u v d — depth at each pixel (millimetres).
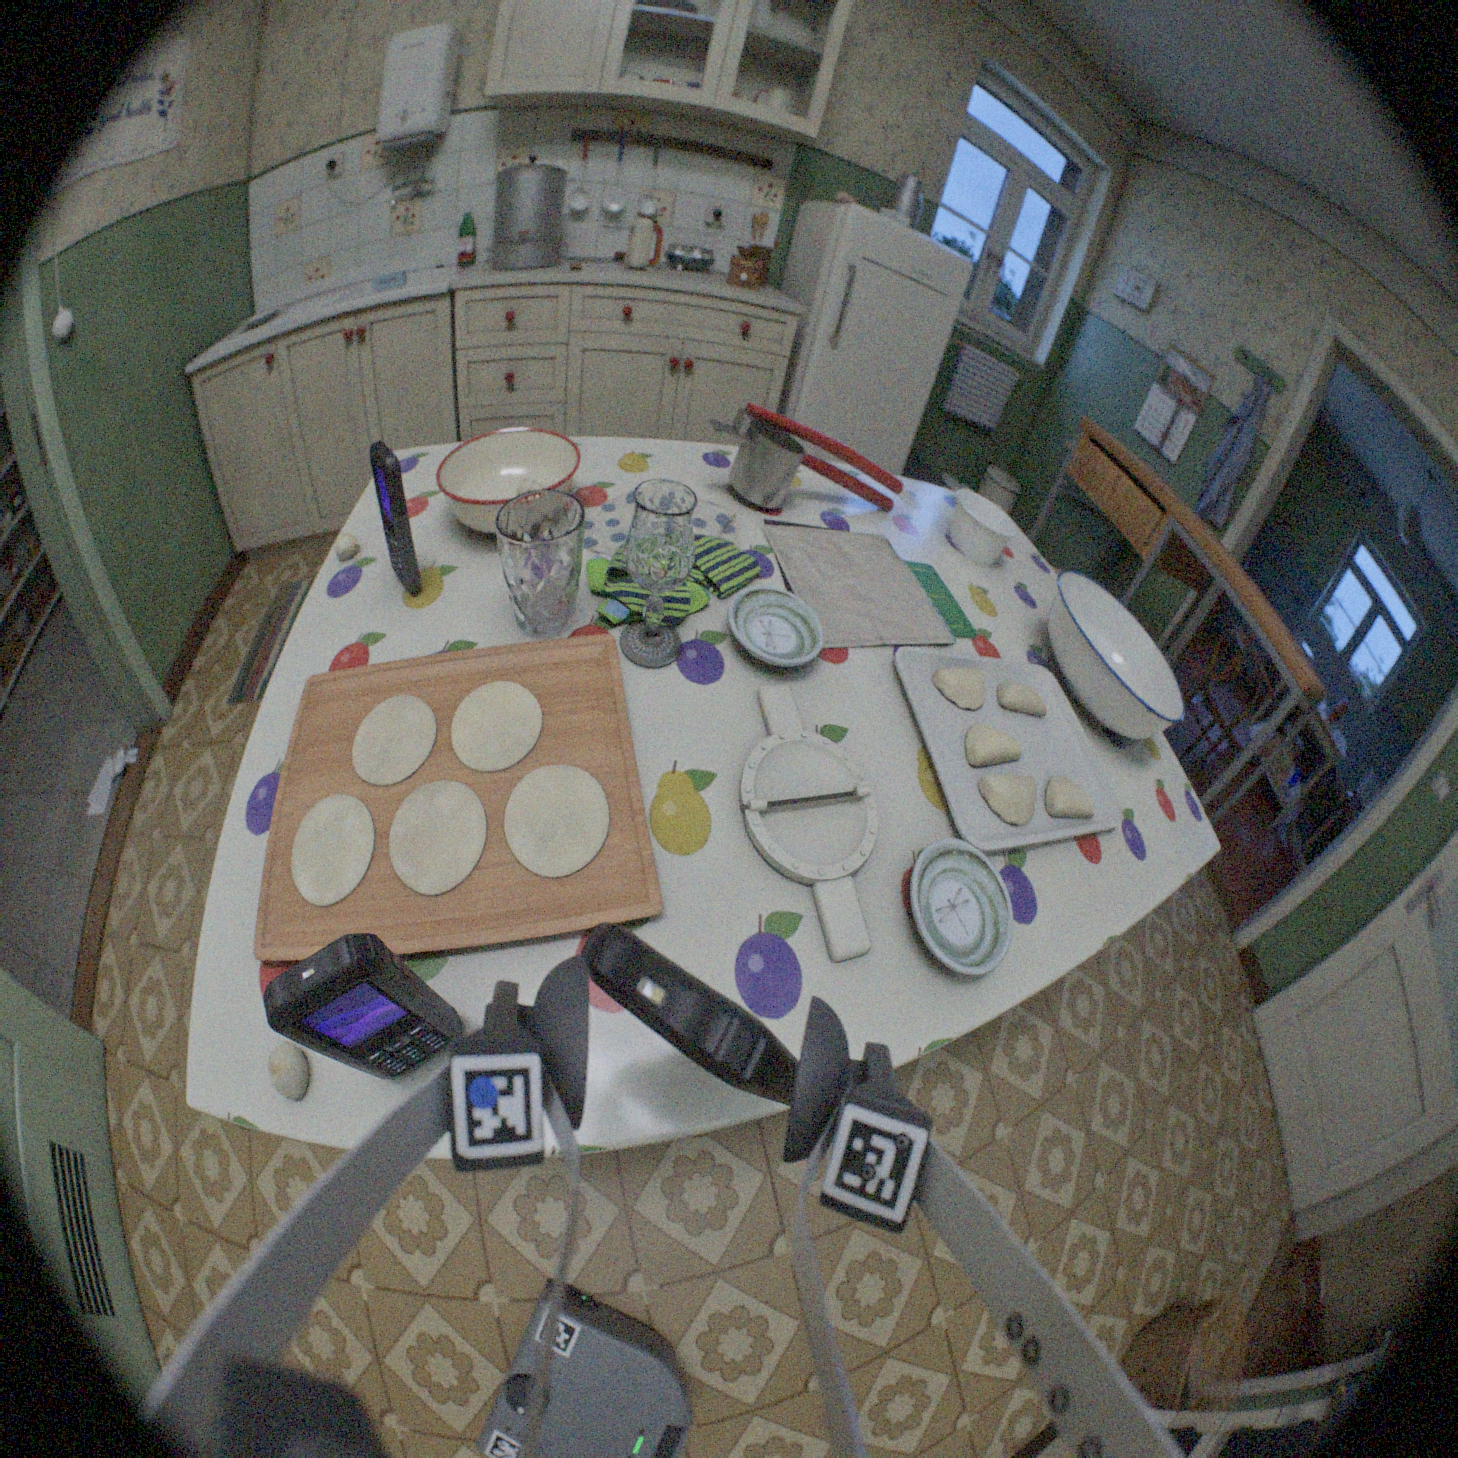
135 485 546
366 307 944
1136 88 731
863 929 315
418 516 475
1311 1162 587
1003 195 1549
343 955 127
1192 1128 893
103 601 478
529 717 350
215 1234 284
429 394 1249
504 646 378
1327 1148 536
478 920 260
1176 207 1053
